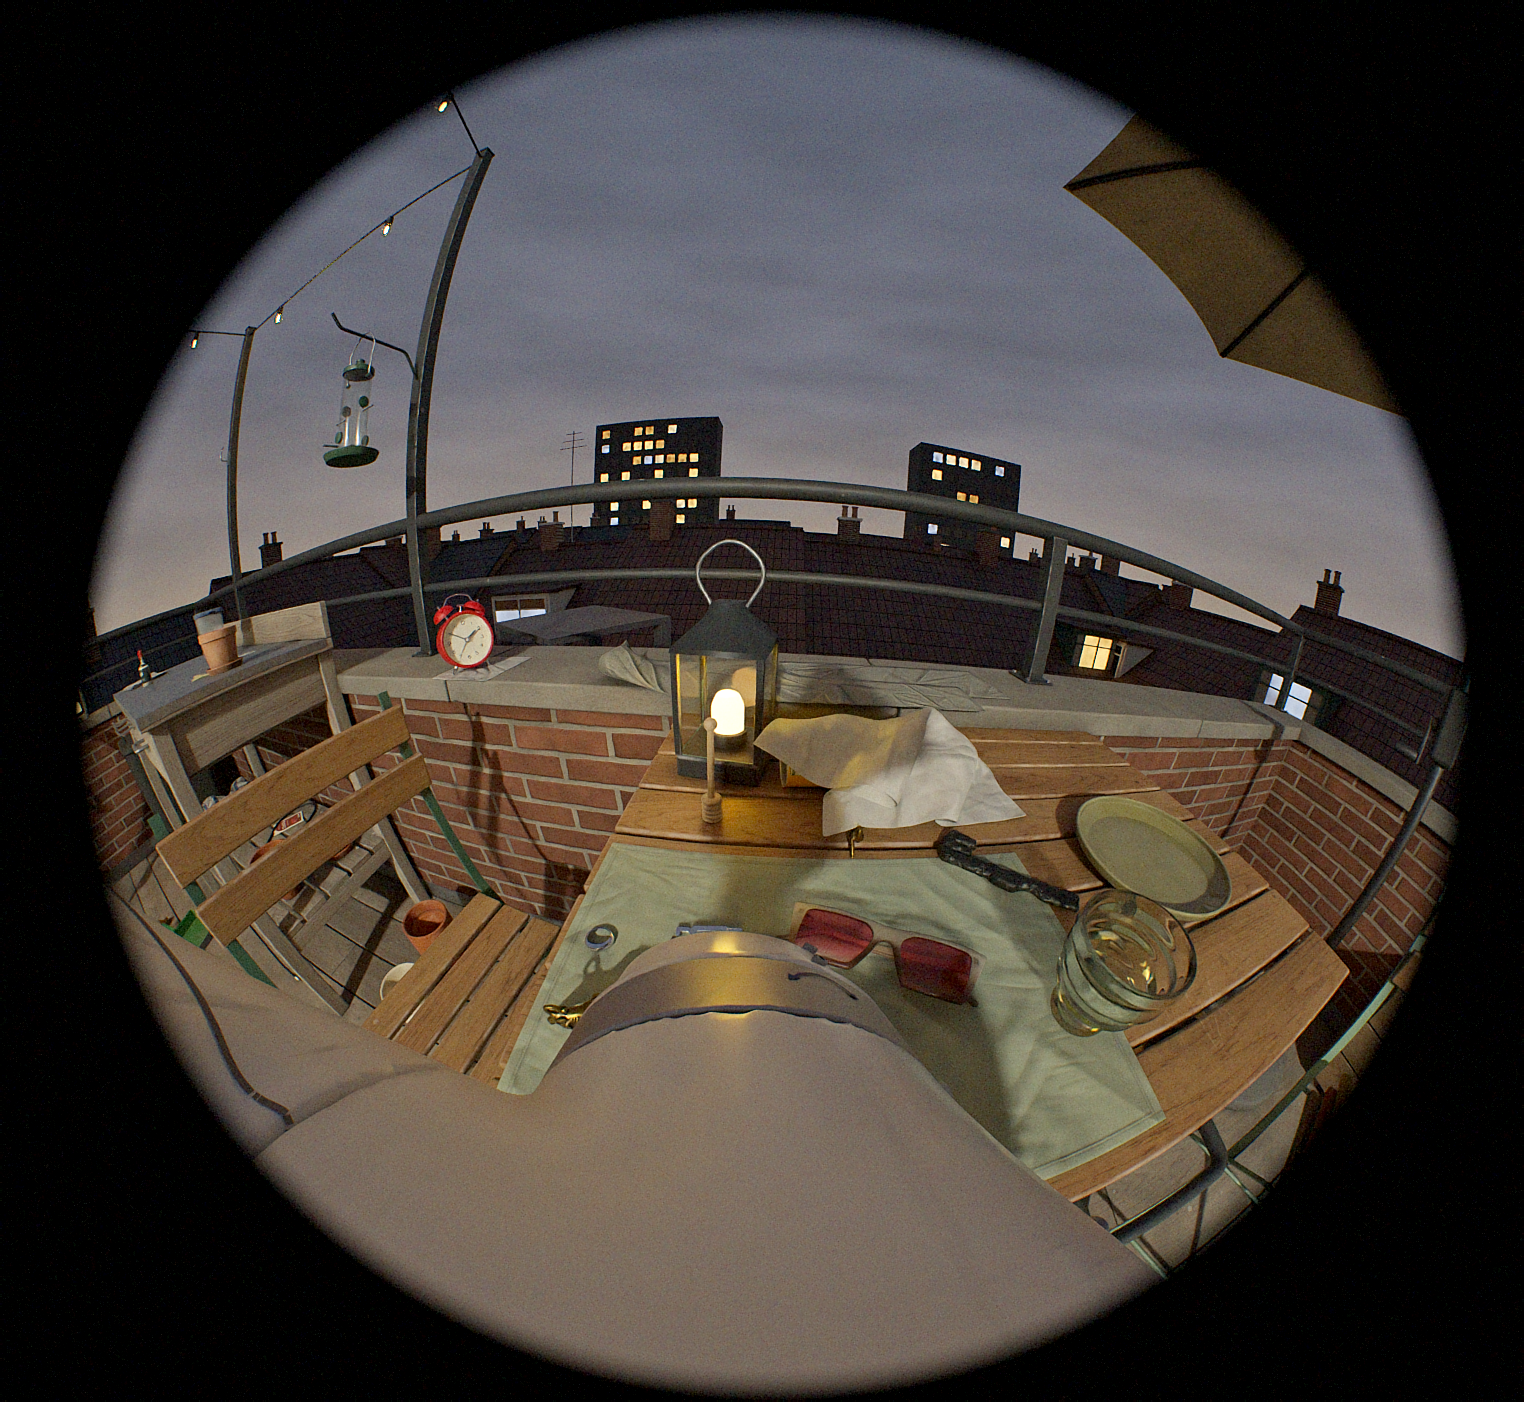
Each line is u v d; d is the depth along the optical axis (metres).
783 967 0.064
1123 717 0.611
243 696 0.350
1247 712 0.710
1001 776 0.474
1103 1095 0.111
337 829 0.310
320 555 0.656
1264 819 0.746
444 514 0.647
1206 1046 0.106
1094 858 0.288
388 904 0.821
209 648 0.278
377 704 0.660
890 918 0.271
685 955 0.068
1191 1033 0.121
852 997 0.060
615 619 1.779
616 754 0.684
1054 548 0.664
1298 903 0.503
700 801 0.408
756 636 0.395
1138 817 0.357
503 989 0.378
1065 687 0.757
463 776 0.722
